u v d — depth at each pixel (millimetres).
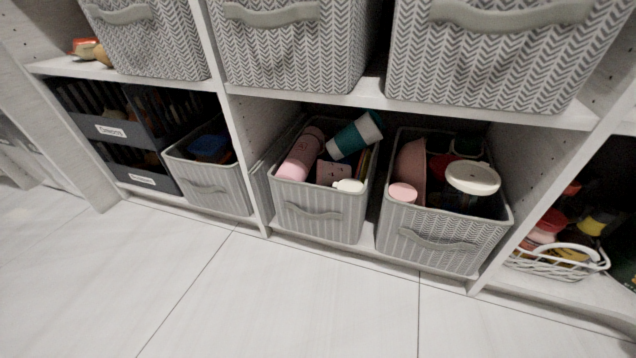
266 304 619
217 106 889
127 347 553
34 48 638
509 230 475
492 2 264
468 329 563
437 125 730
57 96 685
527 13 252
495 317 581
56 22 668
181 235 798
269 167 648
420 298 620
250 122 568
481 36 286
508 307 599
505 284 556
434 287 643
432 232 511
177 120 781
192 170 649
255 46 384
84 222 854
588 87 341
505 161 547
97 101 777
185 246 764
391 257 631
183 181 693
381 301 617
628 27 295
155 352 544
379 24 566
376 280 661
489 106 332
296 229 672
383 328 569
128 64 495
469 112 354
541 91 301
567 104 306
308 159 623
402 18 305
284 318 592
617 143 613
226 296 638
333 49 352
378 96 389
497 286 614
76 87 721
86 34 734
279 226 711
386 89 375
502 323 571
